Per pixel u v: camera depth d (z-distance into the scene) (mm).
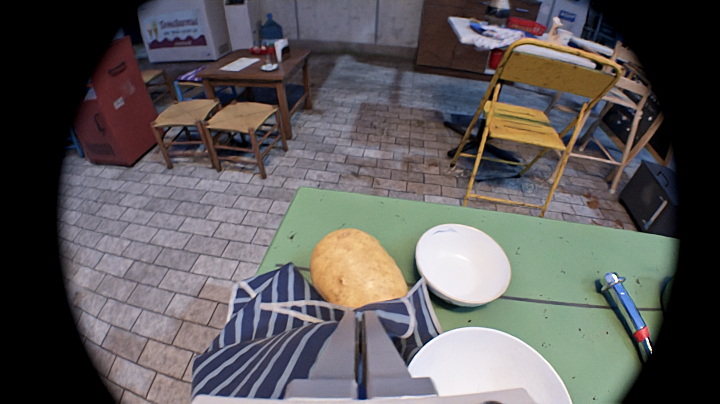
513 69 942
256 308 245
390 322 156
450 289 277
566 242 336
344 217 349
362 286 210
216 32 2938
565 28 2750
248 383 175
